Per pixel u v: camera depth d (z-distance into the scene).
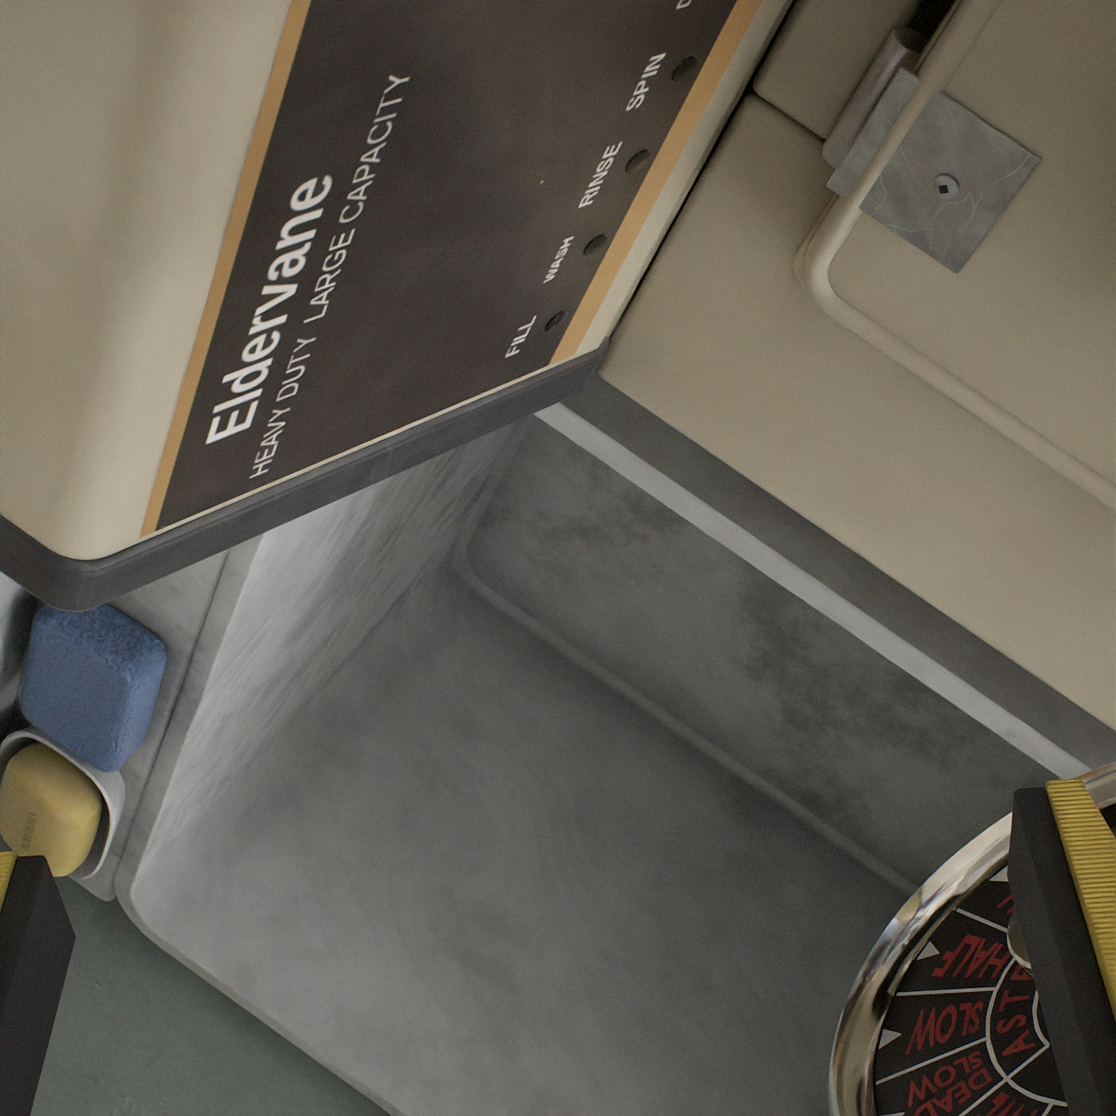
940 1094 0.232
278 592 0.868
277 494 0.485
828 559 0.643
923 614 0.644
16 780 0.943
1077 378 0.468
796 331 0.527
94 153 0.355
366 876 1.117
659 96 0.448
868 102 0.456
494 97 0.399
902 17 0.453
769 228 0.509
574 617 1.227
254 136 0.353
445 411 0.518
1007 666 0.643
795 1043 1.147
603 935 1.145
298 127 0.360
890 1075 0.240
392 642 1.204
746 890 1.194
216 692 0.894
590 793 1.197
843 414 0.537
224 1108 1.089
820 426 0.544
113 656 0.842
